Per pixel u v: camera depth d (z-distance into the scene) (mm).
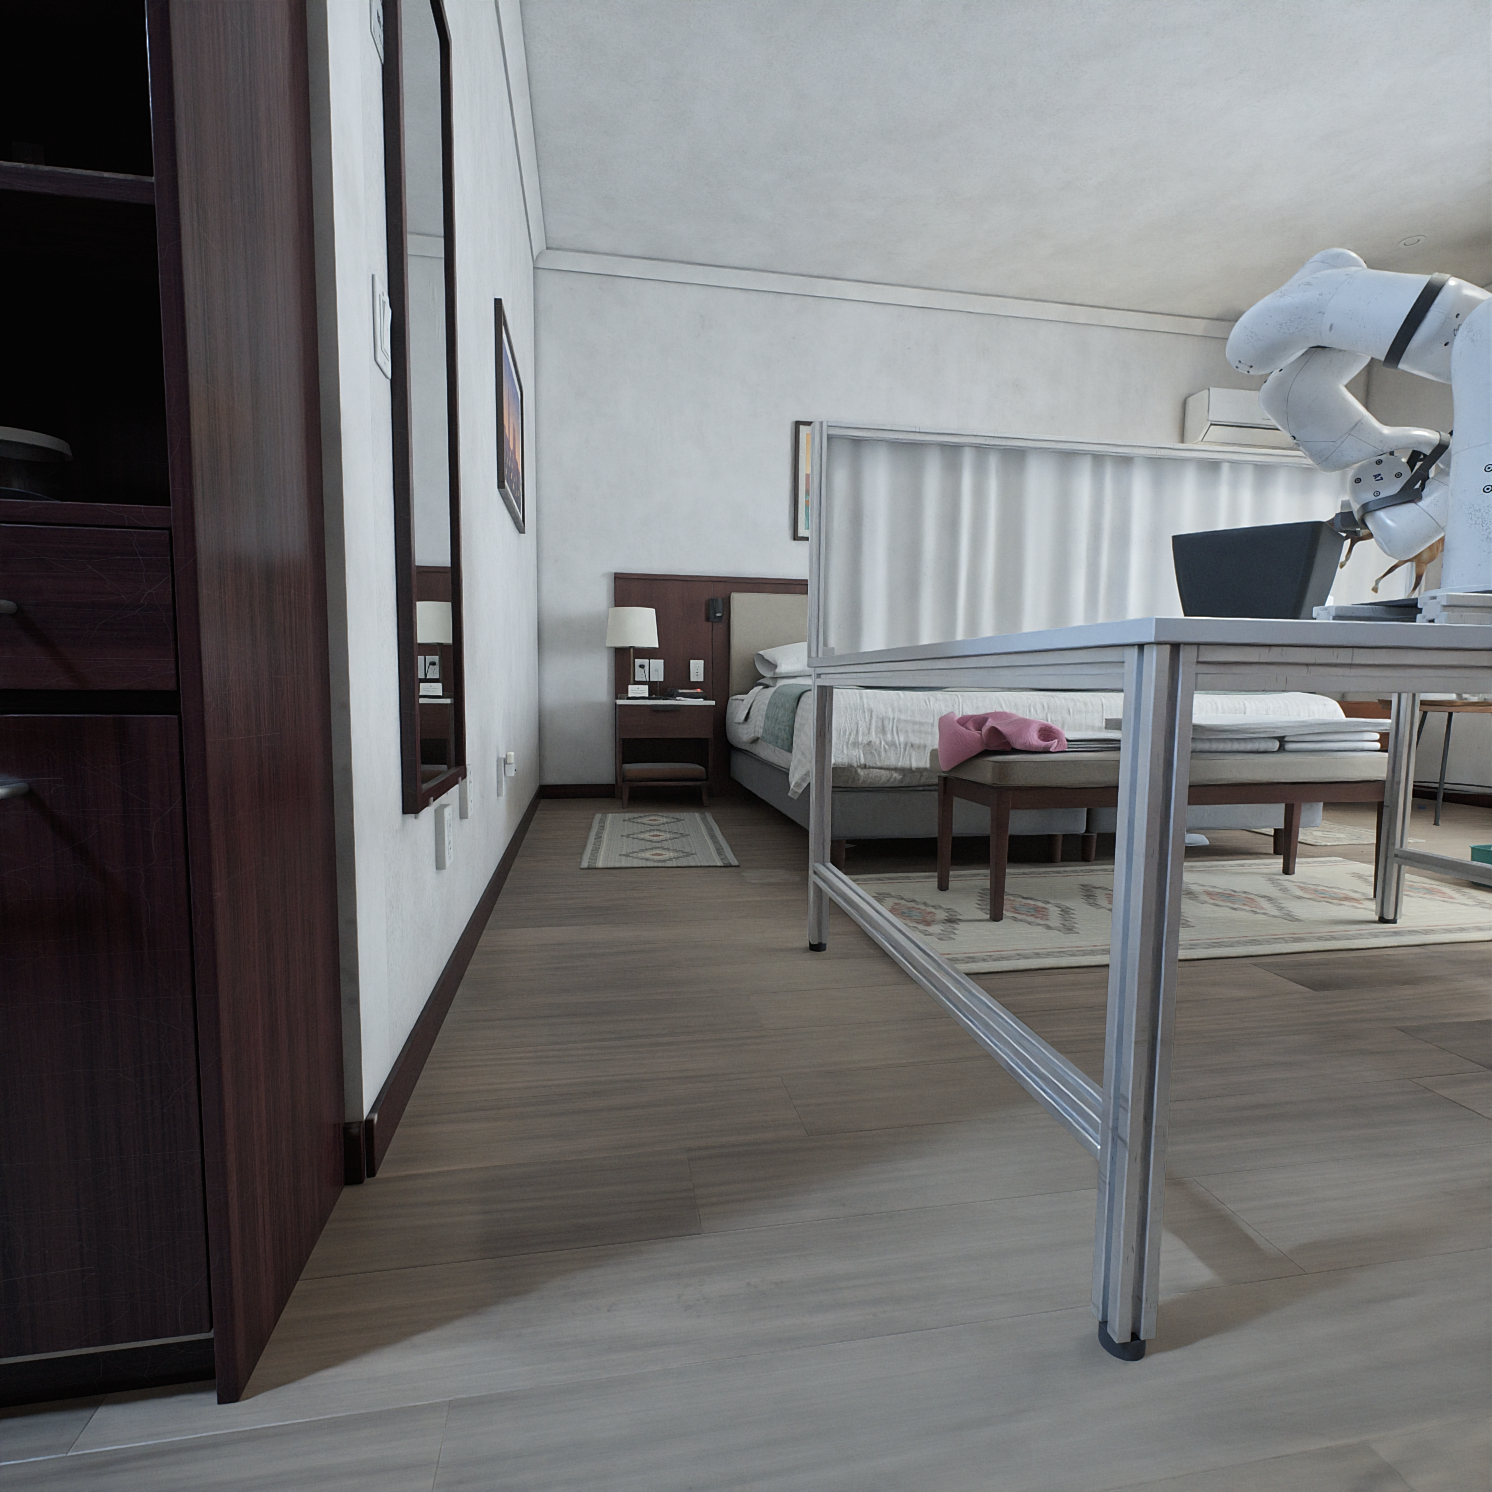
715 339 4433
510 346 2819
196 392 660
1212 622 713
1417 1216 1001
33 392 901
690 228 3982
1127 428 4930
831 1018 1576
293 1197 861
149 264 727
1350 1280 891
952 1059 1408
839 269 4360
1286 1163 1110
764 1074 1347
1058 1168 1093
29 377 899
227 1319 718
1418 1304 858
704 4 2667
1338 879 2751
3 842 652
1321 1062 1412
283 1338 798
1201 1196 1036
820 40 2811
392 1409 721
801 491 4584
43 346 899
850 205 3777
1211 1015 1610
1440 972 1870
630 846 3177
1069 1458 682
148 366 919
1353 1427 714
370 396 1099
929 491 1973
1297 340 1015
